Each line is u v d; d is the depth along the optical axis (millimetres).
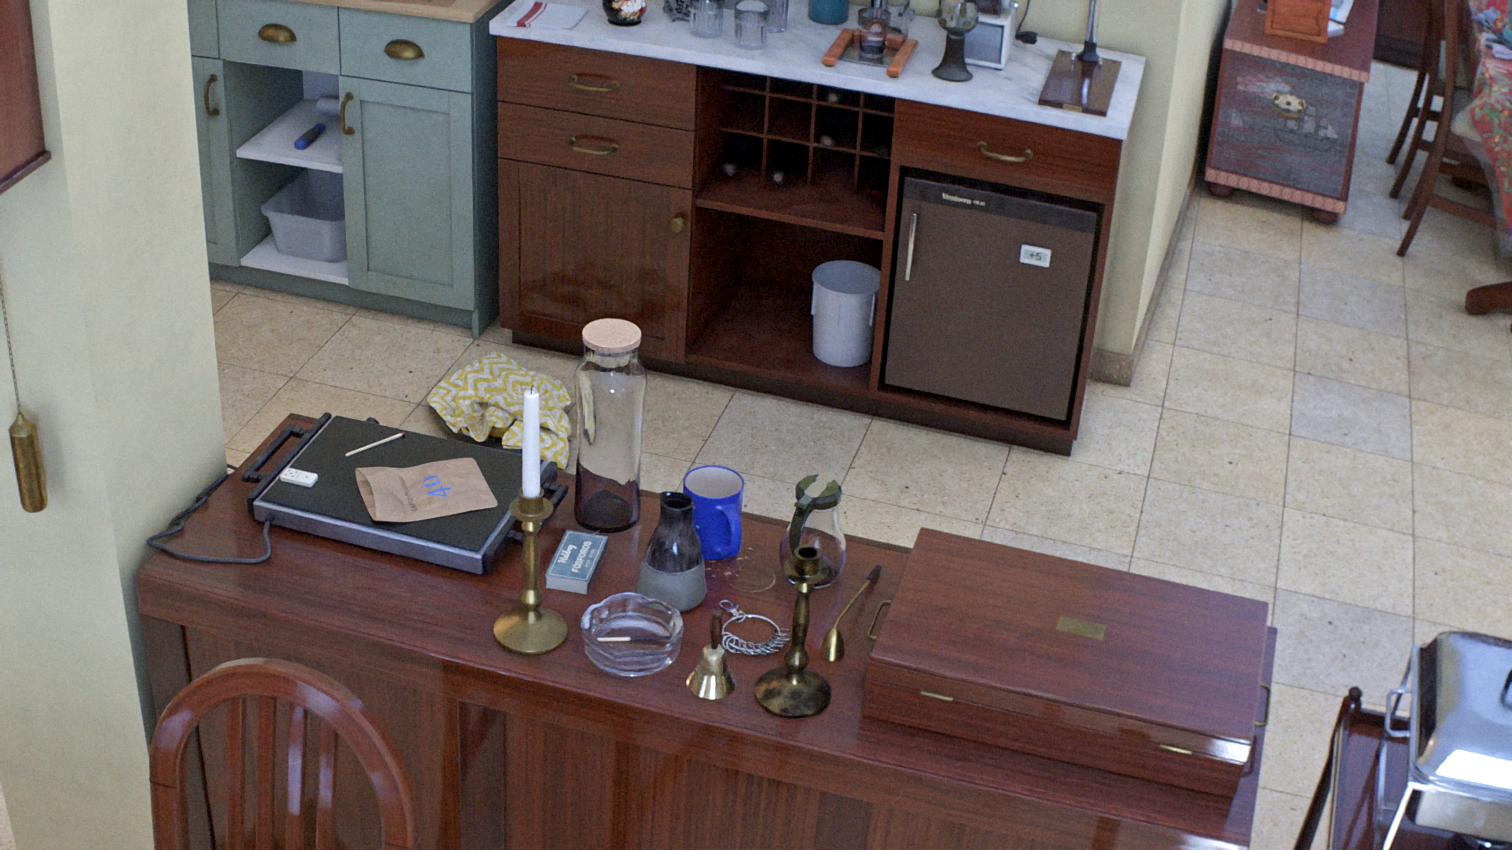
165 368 2596
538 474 2330
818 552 2241
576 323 4577
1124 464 4287
